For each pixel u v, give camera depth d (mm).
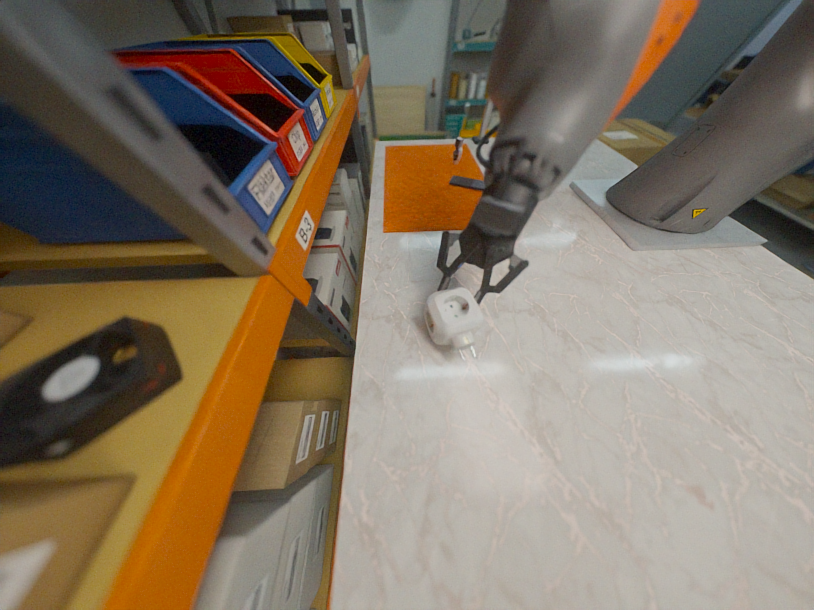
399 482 213
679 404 252
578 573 178
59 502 91
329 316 366
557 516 198
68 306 187
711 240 400
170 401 141
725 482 211
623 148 1159
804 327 309
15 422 119
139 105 107
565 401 255
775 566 179
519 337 304
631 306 333
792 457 222
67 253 228
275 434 286
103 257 224
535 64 160
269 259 207
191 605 120
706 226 399
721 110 326
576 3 135
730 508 200
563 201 510
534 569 180
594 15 136
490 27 1924
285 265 230
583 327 313
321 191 349
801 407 249
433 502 205
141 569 99
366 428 241
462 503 204
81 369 129
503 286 253
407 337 306
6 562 78
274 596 231
